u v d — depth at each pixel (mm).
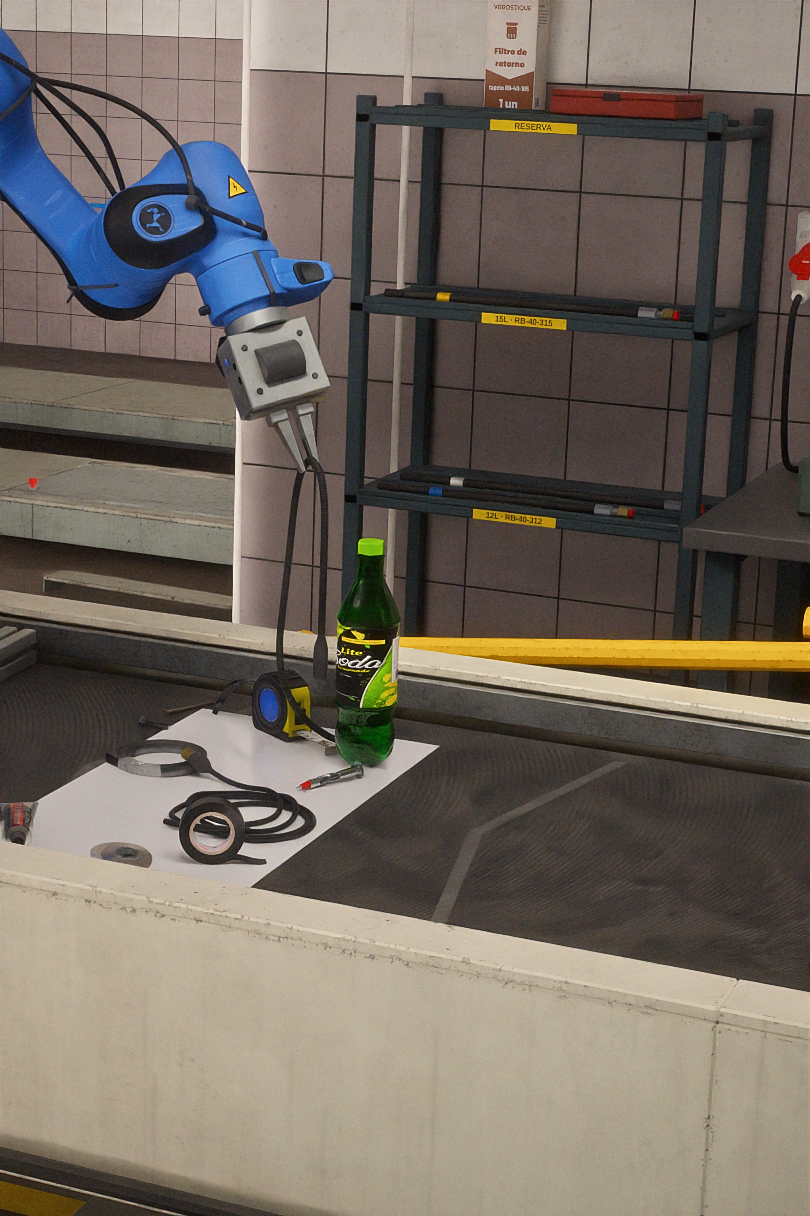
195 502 7227
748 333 4274
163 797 2195
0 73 2219
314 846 2083
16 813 2074
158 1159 1858
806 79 4168
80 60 11382
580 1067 1694
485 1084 1727
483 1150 1740
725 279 4303
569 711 2418
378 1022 1751
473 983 1713
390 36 4450
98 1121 1872
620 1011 1671
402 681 2485
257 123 4596
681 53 4244
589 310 4081
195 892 1822
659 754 2460
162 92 11250
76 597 6766
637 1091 1680
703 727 2365
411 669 2502
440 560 4650
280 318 2292
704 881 2032
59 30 11391
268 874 2010
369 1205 1790
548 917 1936
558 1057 1699
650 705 2405
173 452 9070
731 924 1936
